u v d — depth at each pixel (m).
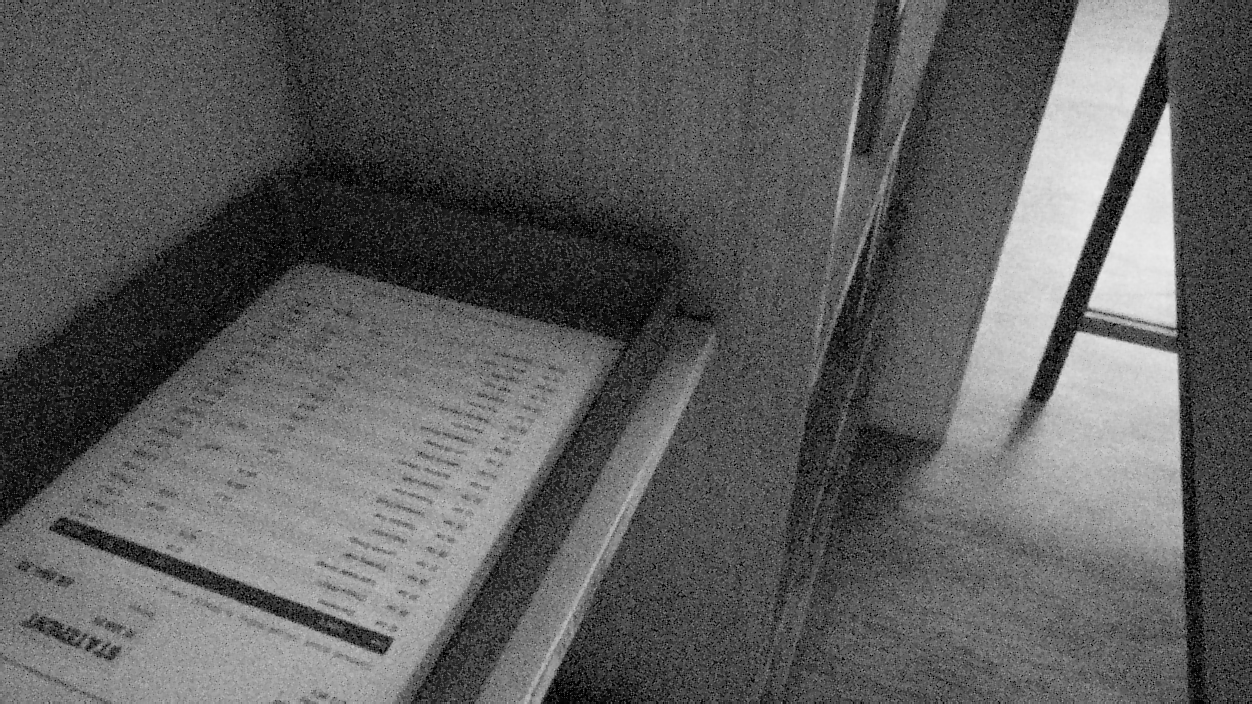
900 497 1.654
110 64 0.457
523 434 0.458
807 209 0.485
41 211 0.441
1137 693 1.372
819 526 1.491
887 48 0.816
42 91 0.427
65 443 0.455
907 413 1.731
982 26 1.278
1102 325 1.688
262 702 0.352
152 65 0.480
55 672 0.362
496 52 0.496
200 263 0.514
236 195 0.559
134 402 0.484
